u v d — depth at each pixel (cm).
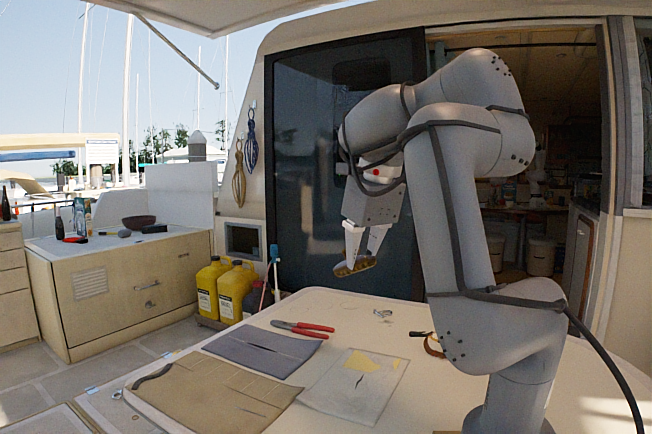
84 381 157.1
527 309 29.1
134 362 184.5
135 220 257.6
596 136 512.9
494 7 159.9
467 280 27.9
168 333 226.7
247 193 257.6
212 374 65.5
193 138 390.1
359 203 60.7
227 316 225.2
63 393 142.8
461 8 169.0
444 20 170.2
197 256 264.2
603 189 152.0
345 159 62.2
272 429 50.5
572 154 537.1
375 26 190.4
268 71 232.7
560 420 45.1
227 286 221.9
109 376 166.1
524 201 430.3
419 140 32.3
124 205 300.3
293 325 89.3
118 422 78.7
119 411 83.5
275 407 56.1
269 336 83.9
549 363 31.1
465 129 30.9
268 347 77.9
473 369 27.9
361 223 60.6
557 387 54.2
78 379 157.9
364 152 53.3
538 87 311.9
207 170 274.6
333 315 97.4
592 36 156.3
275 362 71.6
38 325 192.9
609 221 142.9
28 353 173.2
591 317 152.7
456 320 28.5
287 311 100.4
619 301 141.5
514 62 248.9
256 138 248.5
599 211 158.3
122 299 206.3
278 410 55.2
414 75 183.8
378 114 47.5
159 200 312.7
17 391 134.4
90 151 491.0
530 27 163.1
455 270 27.7
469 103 38.5
